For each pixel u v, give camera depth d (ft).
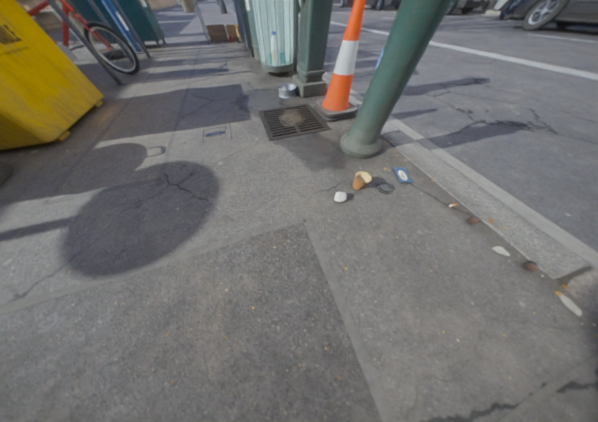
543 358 1.096
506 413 0.955
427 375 1.054
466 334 1.178
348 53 2.479
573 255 1.526
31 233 1.743
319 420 0.949
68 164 2.473
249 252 1.580
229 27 9.045
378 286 1.380
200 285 1.404
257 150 2.631
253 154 2.565
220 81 4.838
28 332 1.220
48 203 1.997
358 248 1.589
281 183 2.158
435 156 2.473
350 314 1.260
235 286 1.395
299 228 1.735
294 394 1.012
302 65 3.669
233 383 1.044
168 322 1.246
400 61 1.530
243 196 2.026
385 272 1.449
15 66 2.460
